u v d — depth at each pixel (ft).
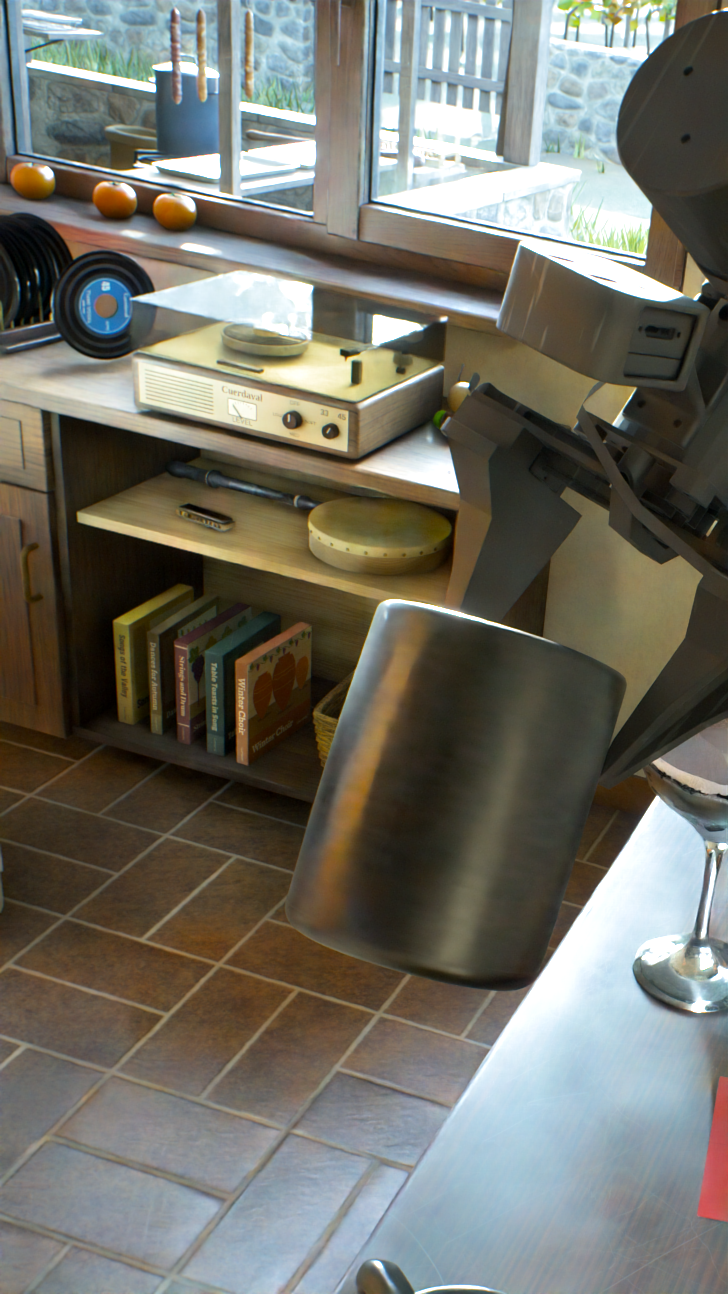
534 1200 2.441
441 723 1.370
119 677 8.238
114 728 8.308
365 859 1.370
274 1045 6.825
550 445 1.629
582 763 1.444
